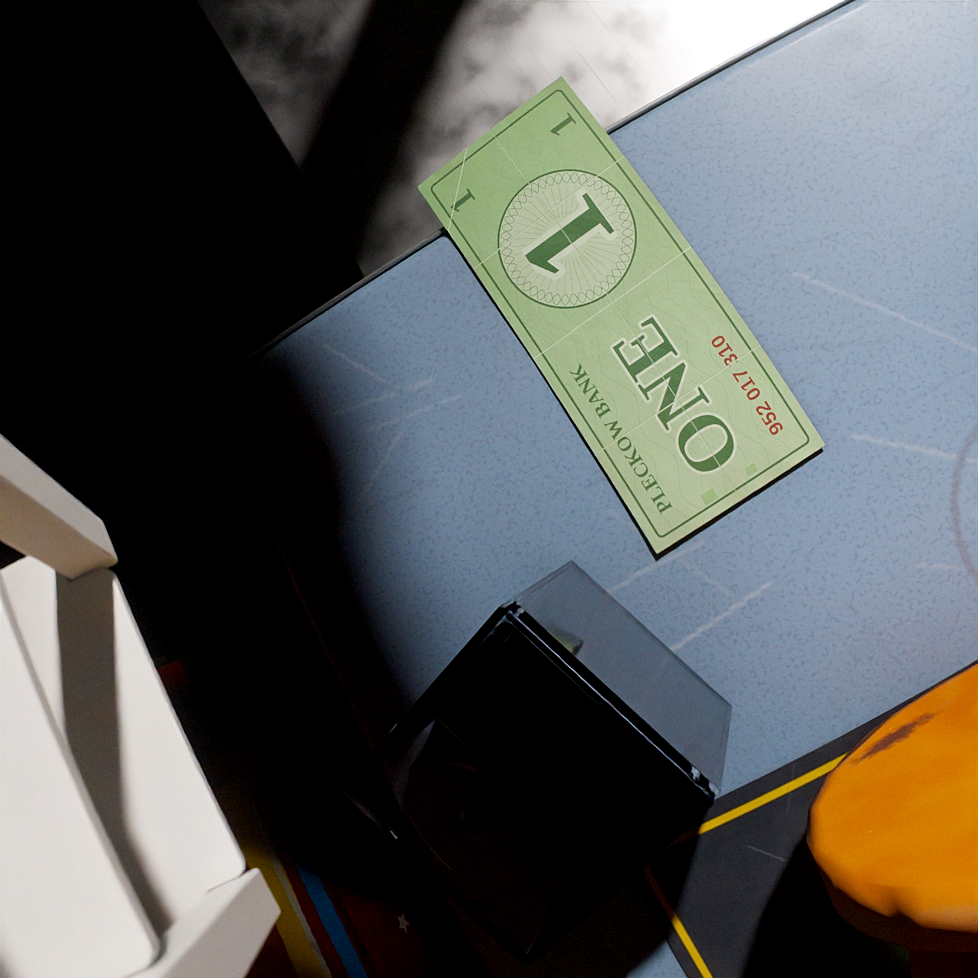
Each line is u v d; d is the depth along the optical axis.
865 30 0.251
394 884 0.488
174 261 1.419
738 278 0.272
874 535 0.262
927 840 0.170
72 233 1.499
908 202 0.252
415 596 0.316
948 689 0.244
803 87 0.260
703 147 0.273
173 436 1.434
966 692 0.234
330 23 0.395
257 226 1.360
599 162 0.284
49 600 0.063
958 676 0.249
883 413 0.259
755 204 0.269
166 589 1.455
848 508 0.264
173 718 0.062
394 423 0.316
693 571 0.282
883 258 0.256
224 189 1.379
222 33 0.417
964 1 0.239
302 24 0.401
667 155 0.278
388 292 0.314
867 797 0.209
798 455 0.267
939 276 0.250
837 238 0.261
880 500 0.261
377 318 0.316
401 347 0.313
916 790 0.196
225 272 1.384
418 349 0.311
